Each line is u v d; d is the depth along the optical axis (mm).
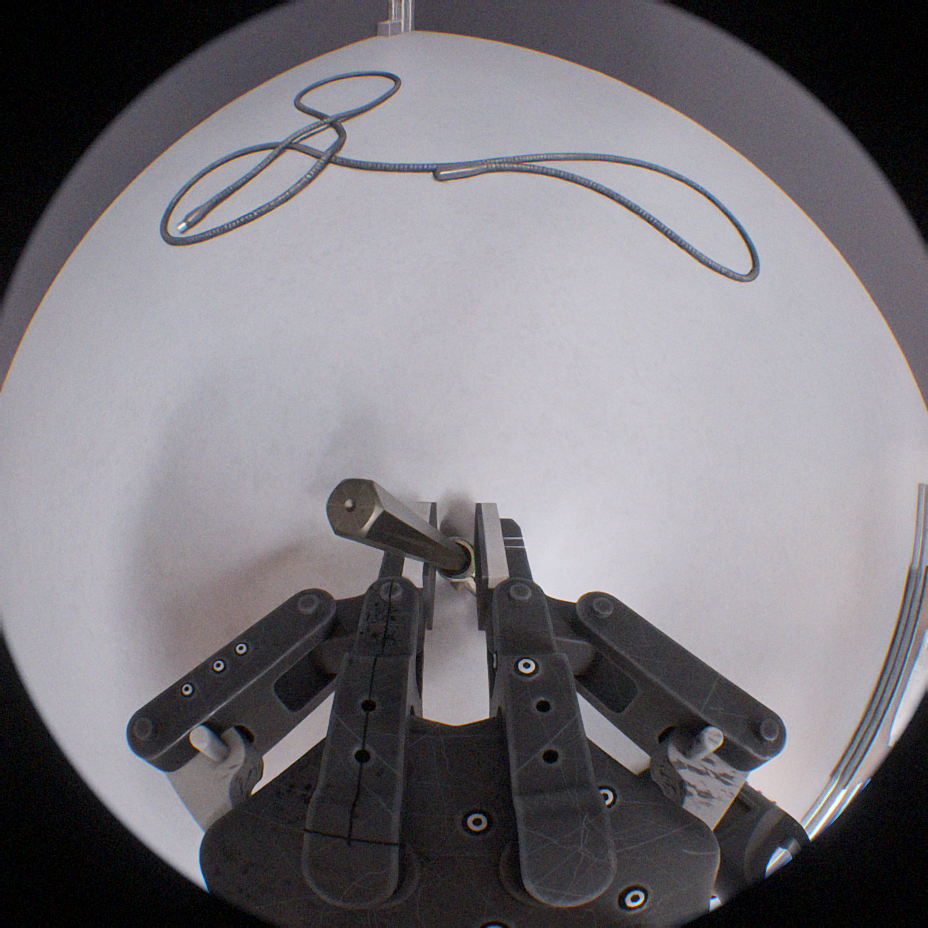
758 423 159
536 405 144
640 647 60
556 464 141
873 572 164
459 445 138
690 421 152
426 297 146
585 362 150
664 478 146
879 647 158
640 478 145
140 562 113
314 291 141
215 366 131
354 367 138
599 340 152
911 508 192
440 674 124
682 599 139
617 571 138
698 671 52
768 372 167
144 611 109
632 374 152
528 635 65
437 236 152
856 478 171
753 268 180
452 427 139
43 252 88
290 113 164
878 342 221
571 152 178
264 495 126
